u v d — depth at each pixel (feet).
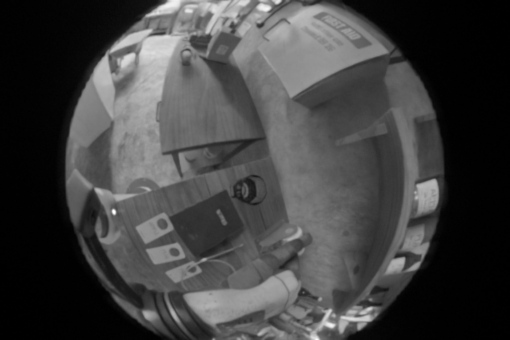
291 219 1.727
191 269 0.731
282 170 1.652
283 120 1.395
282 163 1.618
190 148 1.061
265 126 1.679
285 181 1.656
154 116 2.598
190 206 0.918
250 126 1.554
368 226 0.712
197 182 1.011
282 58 0.654
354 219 0.880
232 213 1.136
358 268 0.542
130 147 1.997
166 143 0.856
